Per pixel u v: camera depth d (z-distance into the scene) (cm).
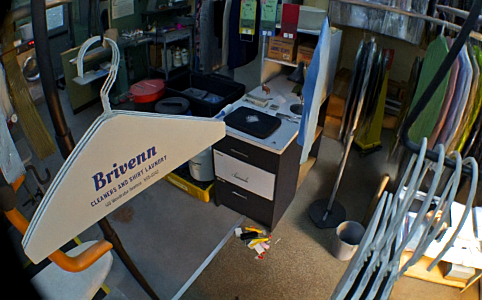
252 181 192.3
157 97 233.4
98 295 128.9
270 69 248.1
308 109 136.6
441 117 119.0
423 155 9.1
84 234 171.6
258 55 267.6
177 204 225.8
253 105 209.1
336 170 290.0
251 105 208.9
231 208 229.3
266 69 240.4
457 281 154.0
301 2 271.6
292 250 198.9
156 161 36.5
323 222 219.5
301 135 159.5
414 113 9.1
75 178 24.5
